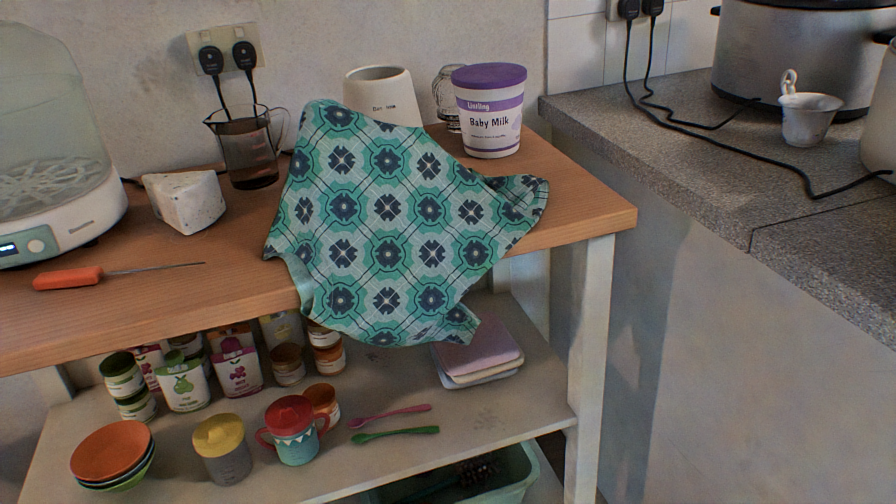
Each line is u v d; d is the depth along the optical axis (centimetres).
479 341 115.3
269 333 121.7
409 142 80.6
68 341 68.1
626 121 110.7
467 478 133.9
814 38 95.6
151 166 110.1
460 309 82.8
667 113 112.7
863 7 91.2
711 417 98.1
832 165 89.0
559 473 155.3
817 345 73.8
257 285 74.5
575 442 109.0
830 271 66.6
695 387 100.6
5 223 77.4
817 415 76.2
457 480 133.3
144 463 98.4
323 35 108.6
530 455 125.0
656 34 127.9
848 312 64.5
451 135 113.9
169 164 110.9
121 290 75.8
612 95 124.0
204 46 101.4
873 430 68.7
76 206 81.9
